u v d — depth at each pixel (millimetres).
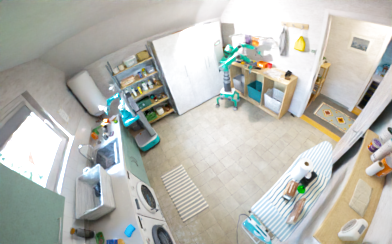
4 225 222
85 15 830
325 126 2111
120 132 1939
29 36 498
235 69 3275
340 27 1626
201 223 1544
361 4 726
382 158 375
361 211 312
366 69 1529
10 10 207
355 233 232
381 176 353
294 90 2286
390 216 200
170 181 2106
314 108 2513
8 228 230
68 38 1313
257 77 3043
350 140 964
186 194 1894
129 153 1955
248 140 2383
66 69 1803
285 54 2040
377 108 641
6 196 292
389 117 591
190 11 2289
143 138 2654
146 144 2535
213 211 1637
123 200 1115
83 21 973
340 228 315
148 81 2731
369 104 992
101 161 1687
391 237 148
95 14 961
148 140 2584
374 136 511
